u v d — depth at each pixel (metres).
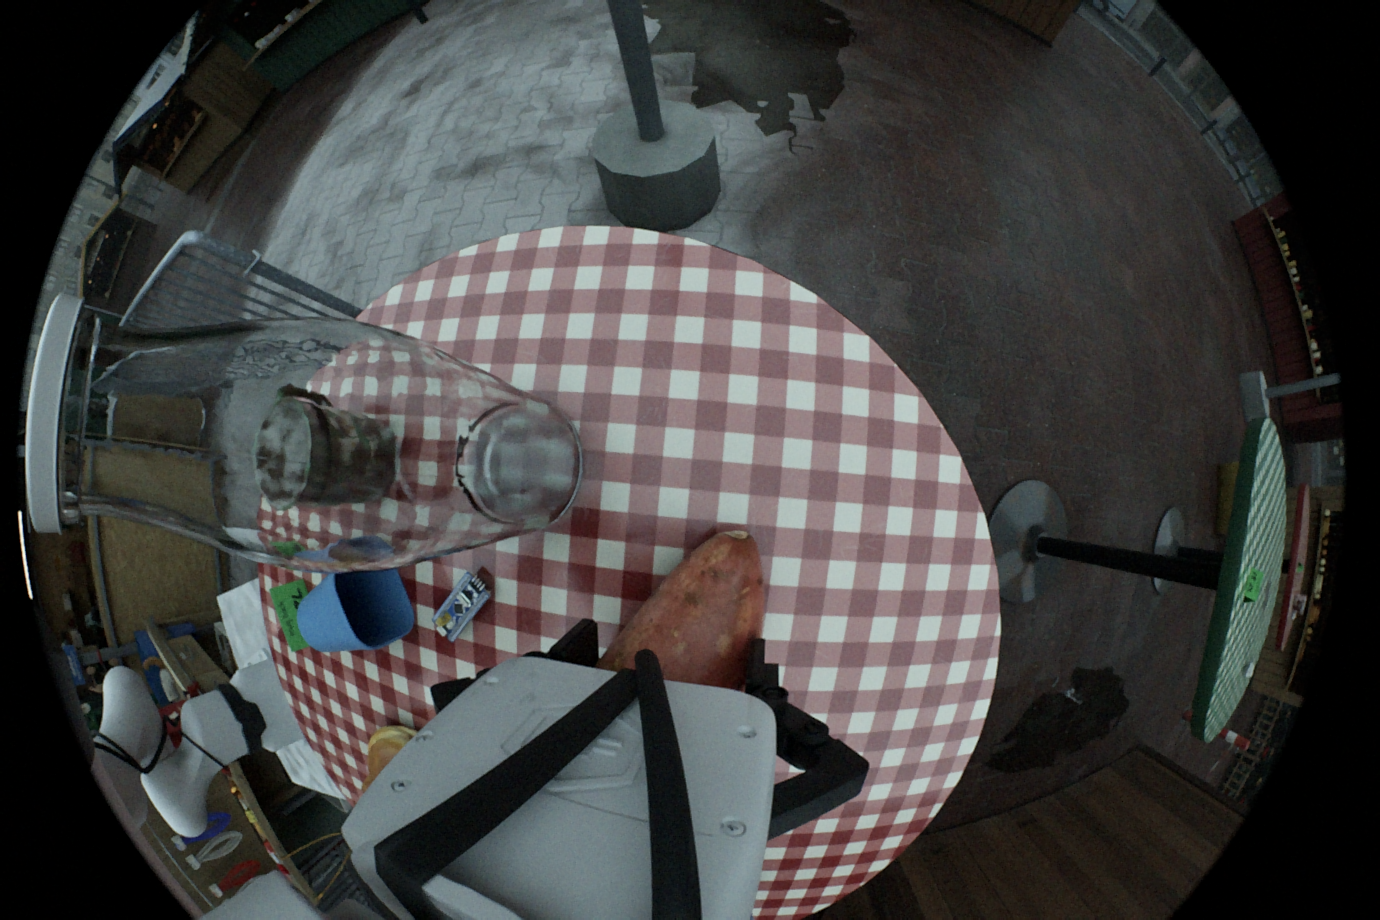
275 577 0.272
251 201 1.664
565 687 0.117
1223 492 0.958
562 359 0.253
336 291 1.457
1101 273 1.172
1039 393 1.204
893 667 0.230
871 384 0.238
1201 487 1.054
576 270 0.255
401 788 0.062
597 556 0.247
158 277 0.346
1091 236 1.177
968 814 1.143
